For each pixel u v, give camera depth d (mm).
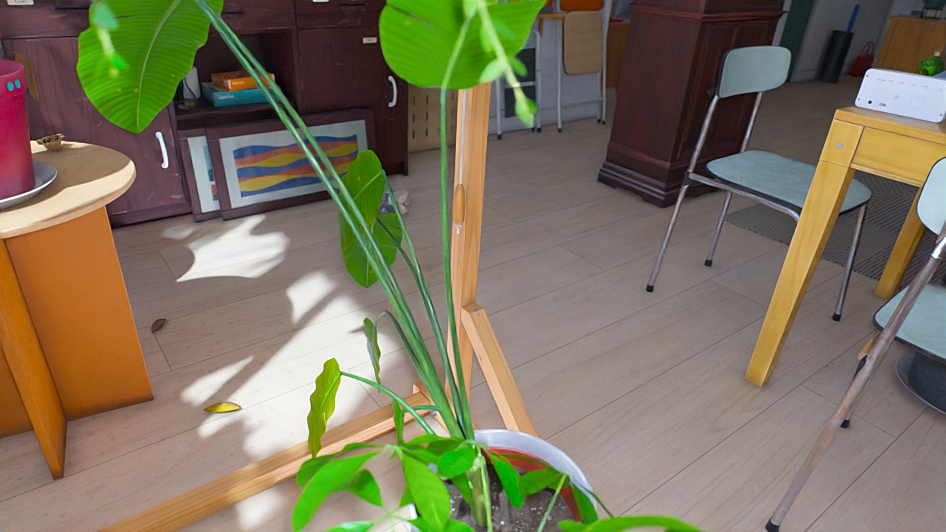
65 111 1993
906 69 3948
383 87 2669
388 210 2386
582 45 3693
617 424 1478
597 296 2017
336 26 2428
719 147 2890
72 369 1344
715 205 2805
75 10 1900
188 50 851
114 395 1418
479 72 540
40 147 1301
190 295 1893
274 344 1692
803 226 1432
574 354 1723
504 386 1275
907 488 1345
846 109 1313
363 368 1619
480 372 1629
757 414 1537
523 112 334
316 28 2386
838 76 5755
